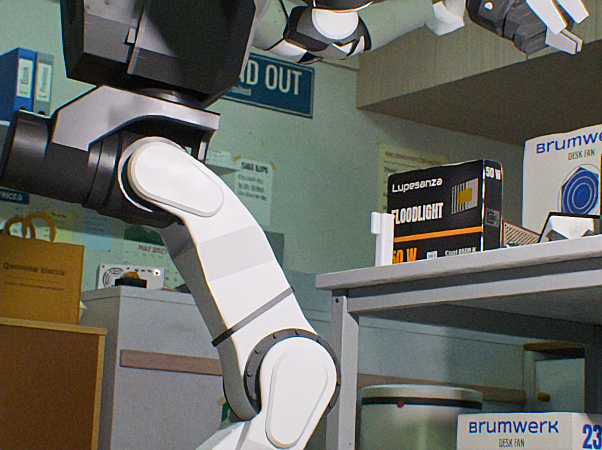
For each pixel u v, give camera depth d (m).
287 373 2.058
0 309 3.834
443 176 2.457
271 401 2.047
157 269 4.275
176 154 2.071
